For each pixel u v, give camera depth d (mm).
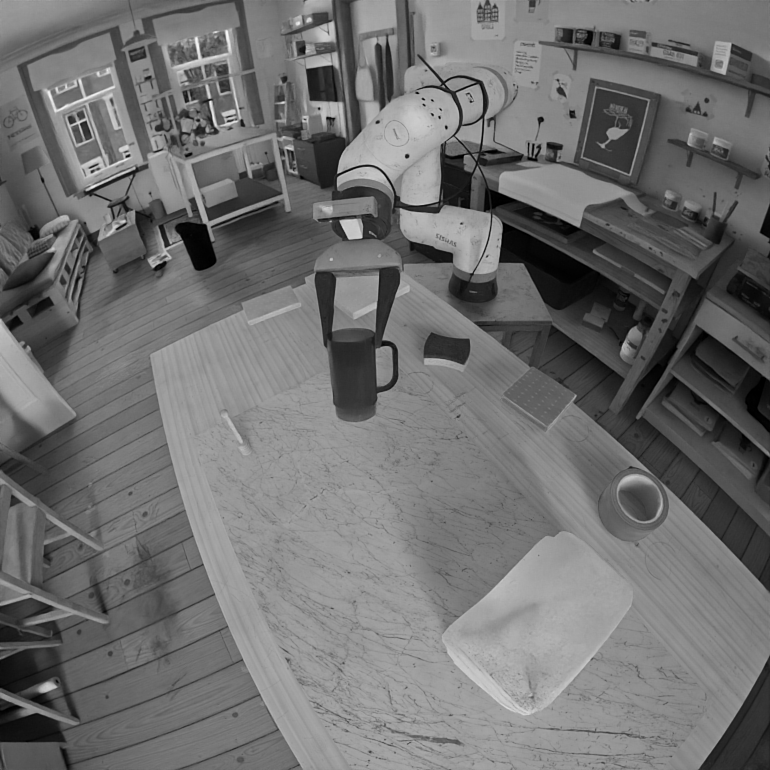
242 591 460
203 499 562
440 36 2001
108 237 2890
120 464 1640
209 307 2512
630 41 1050
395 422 645
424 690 363
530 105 1824
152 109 3473
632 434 1573
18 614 1055
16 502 1250
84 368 2190
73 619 1090
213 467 602
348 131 3636
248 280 2711
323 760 306
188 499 562
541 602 348
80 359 2266
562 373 1869
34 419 1676
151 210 4310
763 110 807
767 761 494
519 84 1789
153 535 1385
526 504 524
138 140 3617
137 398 1950
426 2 1877
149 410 1880
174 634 1103
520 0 1394
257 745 847
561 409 590
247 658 396
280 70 4005
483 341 772
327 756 310
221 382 741
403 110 460
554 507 516
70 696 864
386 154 529
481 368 720
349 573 475
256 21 3360
